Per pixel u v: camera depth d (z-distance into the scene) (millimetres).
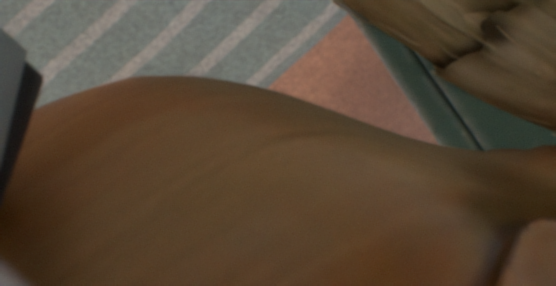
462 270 91
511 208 107
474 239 95
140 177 91
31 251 89
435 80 851
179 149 93
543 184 116
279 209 89
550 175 118
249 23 1833
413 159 101
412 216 93
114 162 93
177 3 1744
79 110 101
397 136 108
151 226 88
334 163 94
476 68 116
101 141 96
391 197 93
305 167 92
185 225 88
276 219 89
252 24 1837
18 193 93
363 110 2129
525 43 119
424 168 101
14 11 1626
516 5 119
